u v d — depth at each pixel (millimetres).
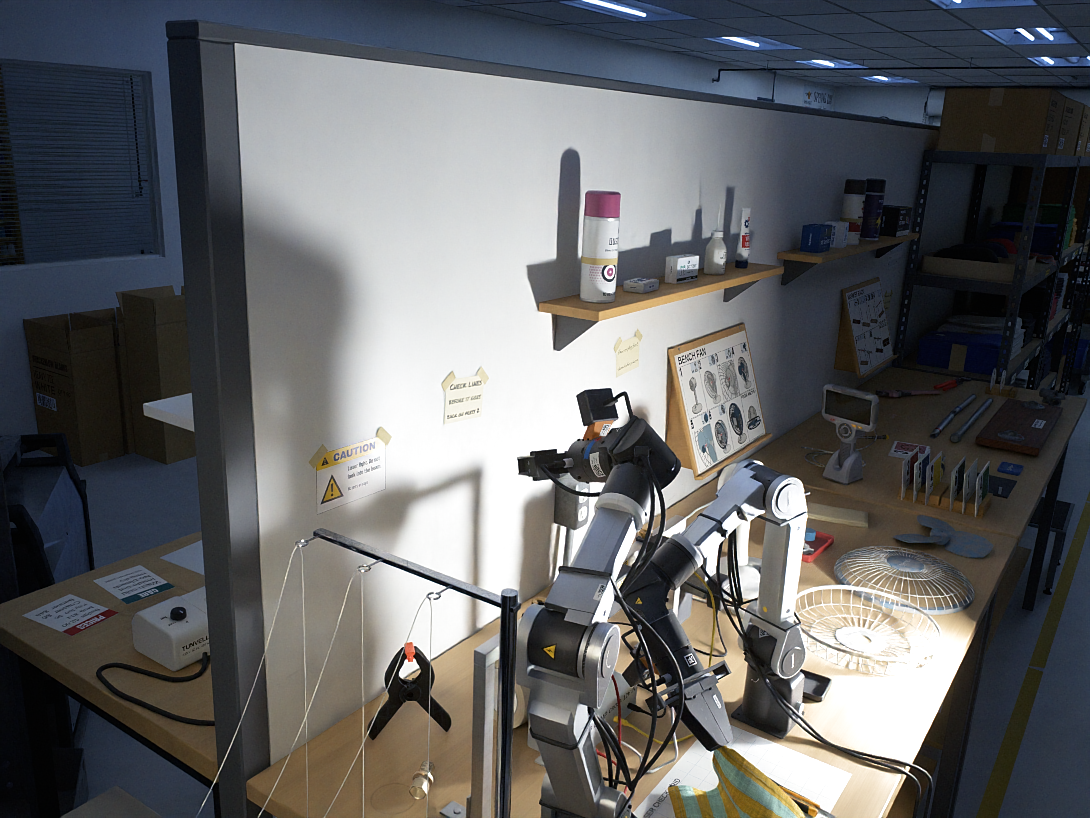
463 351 1532
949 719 2353
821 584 1959
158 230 5547
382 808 1261
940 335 4074
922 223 3814
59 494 2632
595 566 957
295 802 1266
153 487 4694
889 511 2371
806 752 1413
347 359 1316
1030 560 4261
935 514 2364
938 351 3968
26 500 2509
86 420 4900
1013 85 13100
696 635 1736
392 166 1316
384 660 1517
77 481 2825
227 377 1151
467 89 1416
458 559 1634
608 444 1086
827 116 2761
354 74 1226
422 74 1330
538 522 1835
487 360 1591
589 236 1672
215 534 1216
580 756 950
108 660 1580
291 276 1204
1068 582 4055
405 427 1448
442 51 7206
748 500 1312
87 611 1733
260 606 1270
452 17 7226
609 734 1000
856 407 2500
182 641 1535
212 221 1091
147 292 5082
